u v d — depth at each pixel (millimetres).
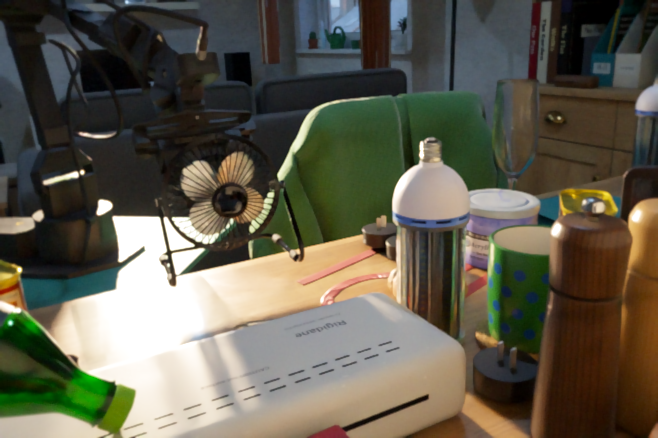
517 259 486
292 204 1104
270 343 431
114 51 795
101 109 1996
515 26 2717
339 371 391
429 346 417
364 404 382
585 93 1973
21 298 552
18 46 903
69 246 938
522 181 2337
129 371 404
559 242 358
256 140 2101
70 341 584
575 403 376
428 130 1213
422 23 3320
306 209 1102
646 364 395
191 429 341
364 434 389
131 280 894
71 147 935
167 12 612
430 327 445
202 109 706
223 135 628
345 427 385
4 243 984
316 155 1112
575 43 2128
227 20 5261
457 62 3119
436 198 482
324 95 2384
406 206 494
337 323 456
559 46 2149
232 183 614
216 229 624
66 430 345
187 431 339
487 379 451
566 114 2077
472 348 535
